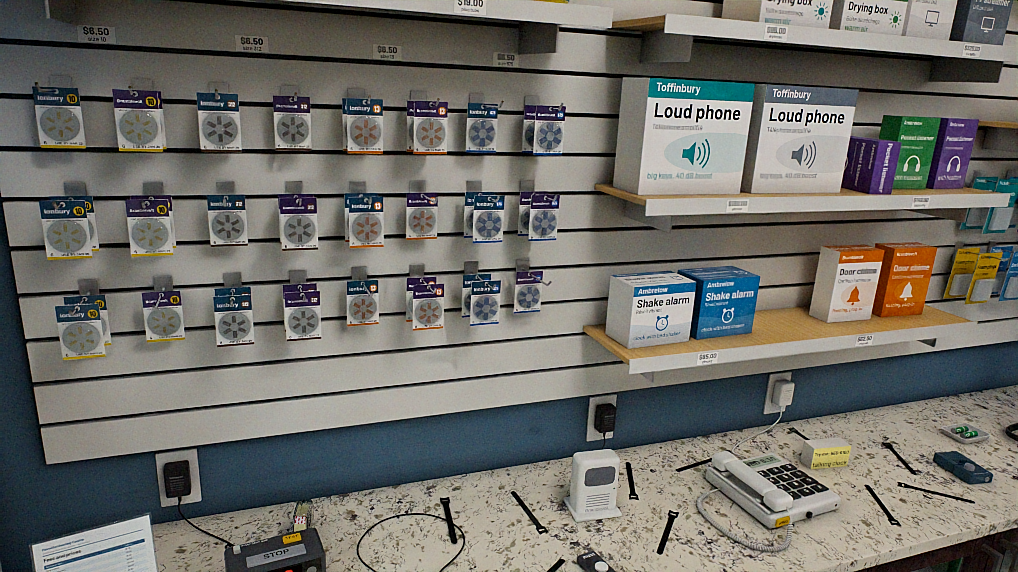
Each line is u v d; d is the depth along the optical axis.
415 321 1.256
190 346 1.217
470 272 1.365
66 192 1.080
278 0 1.101
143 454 1.267
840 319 1.608
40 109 1.007
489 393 1.464
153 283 1.166
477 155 1.314
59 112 1.012
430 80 1.233
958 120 1.560
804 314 1.652
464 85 1.257
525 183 1.352
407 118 1.199
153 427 1.235
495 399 1.474
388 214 1.276
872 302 1.626
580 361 1.524
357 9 1.157
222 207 1.133
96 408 1.191
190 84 1.101
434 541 1.296
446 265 1.346
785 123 1.355
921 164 1.558
